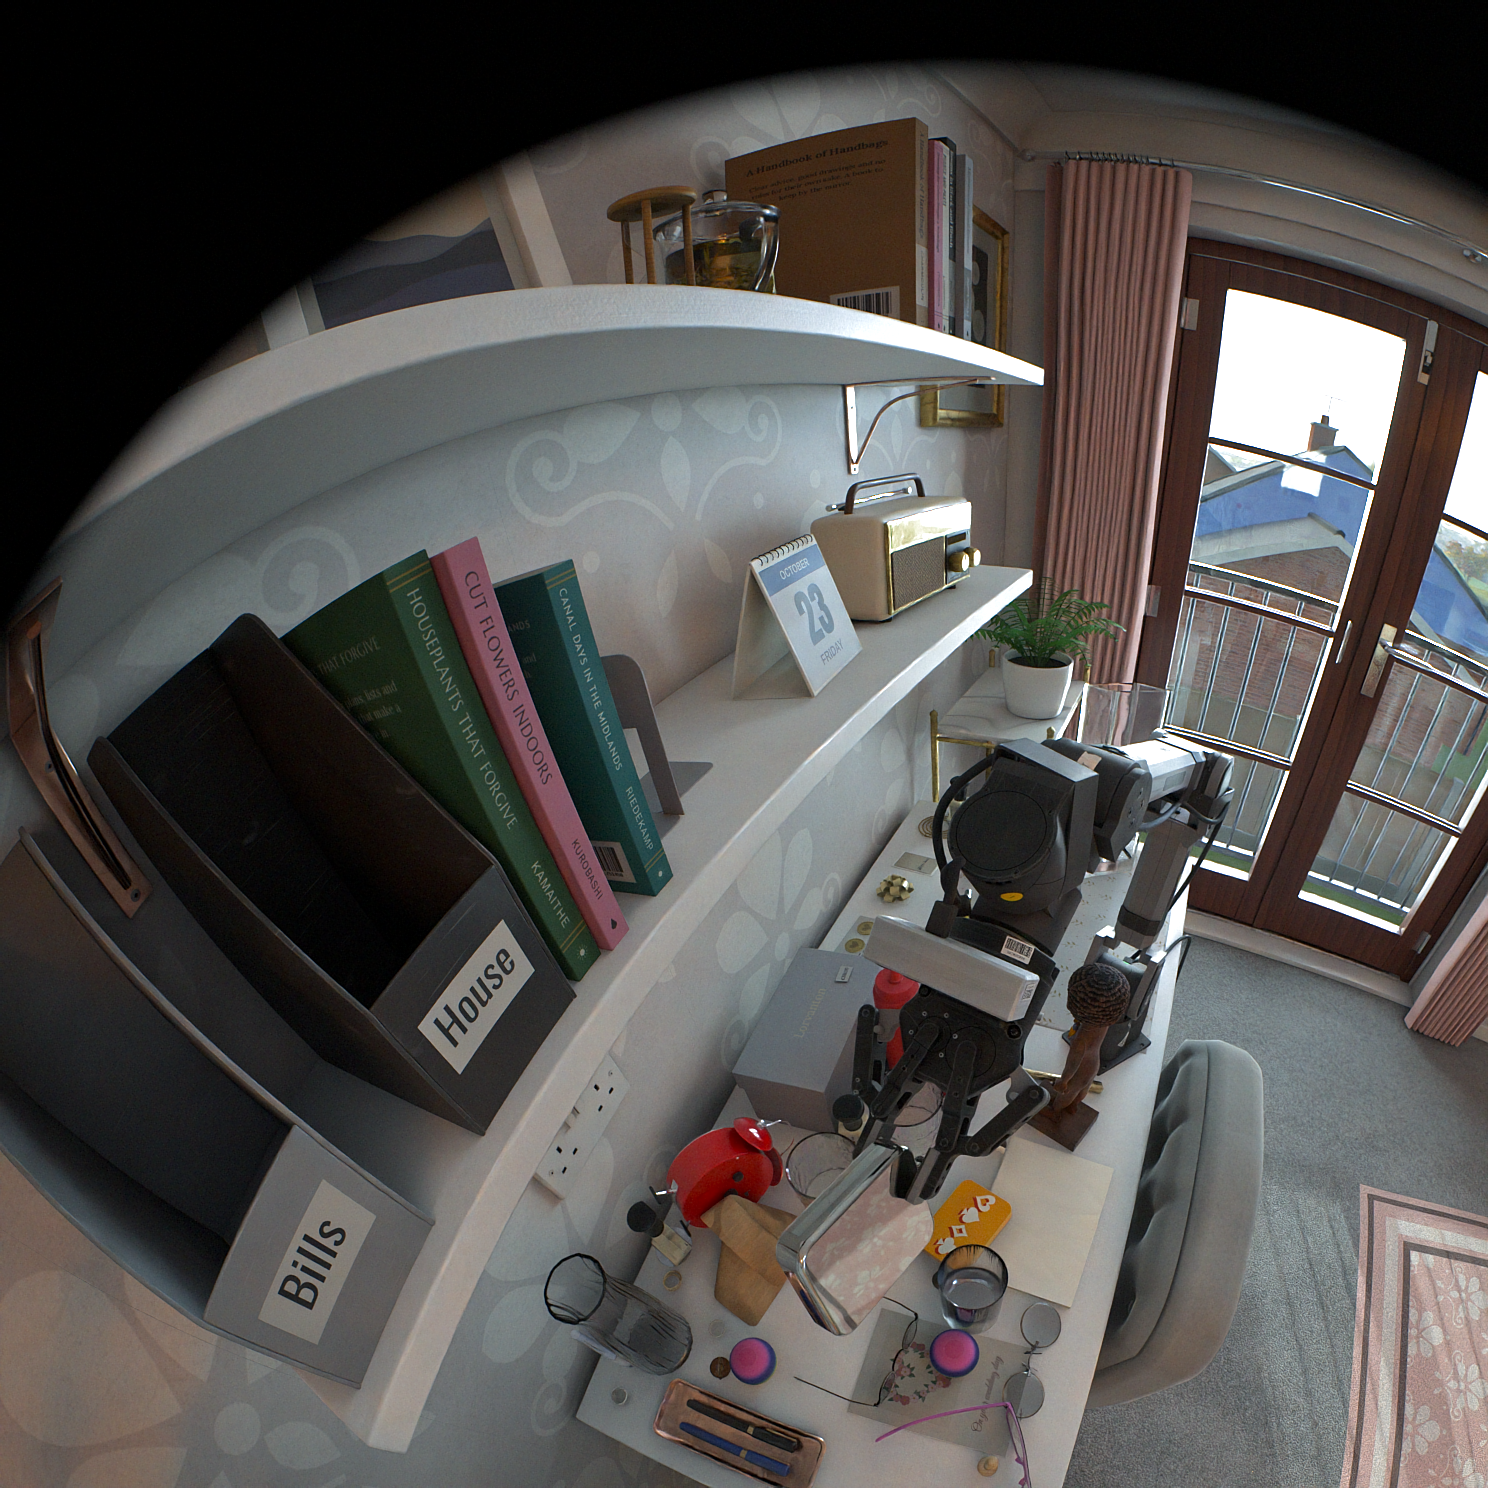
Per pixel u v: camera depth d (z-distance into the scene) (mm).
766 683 497
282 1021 259
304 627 120
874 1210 400
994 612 663
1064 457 871
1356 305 363
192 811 145
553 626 193
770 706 470
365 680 149
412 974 200
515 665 183
